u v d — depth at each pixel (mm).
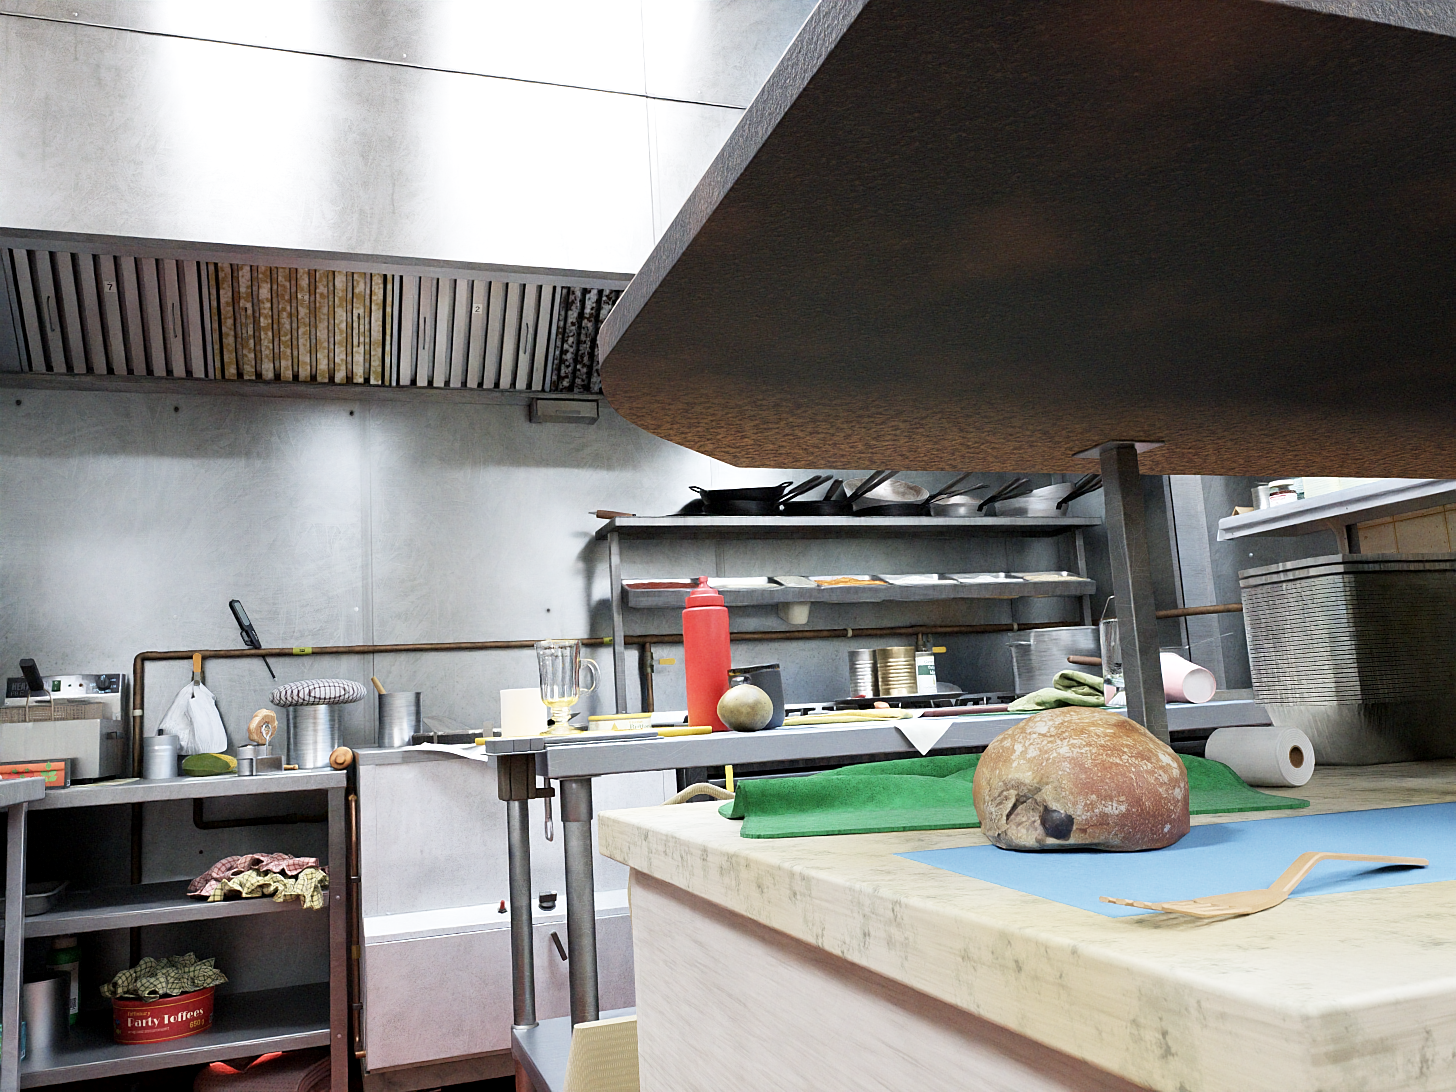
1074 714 532
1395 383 887
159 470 3368
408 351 3483
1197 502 3878
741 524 3606
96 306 3154
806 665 3947
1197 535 3856
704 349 704
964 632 4120
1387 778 778
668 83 2795
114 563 3292
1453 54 417
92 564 3273
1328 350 787
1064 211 534
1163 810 494
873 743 1635
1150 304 670
